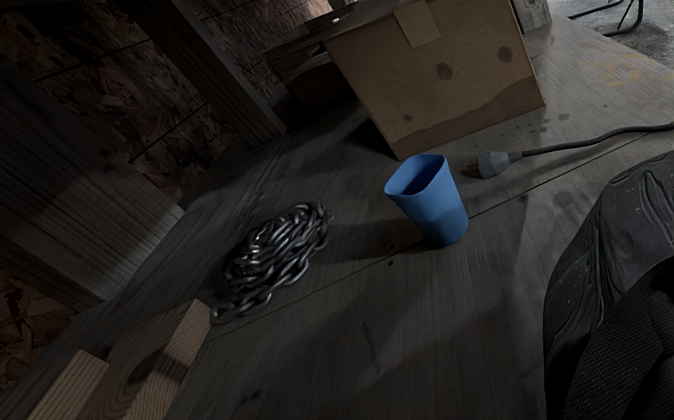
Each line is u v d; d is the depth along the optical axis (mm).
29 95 559
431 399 279
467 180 498
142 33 885
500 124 597
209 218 661
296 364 344
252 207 641
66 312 538
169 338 379
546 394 240
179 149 844
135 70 822
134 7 718
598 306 235
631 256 273
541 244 367
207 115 973
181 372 373
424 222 378
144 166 747
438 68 537
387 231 464
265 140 897
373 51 511
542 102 592
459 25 512
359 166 637
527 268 348
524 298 323
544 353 269
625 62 633
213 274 511
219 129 993
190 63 784
